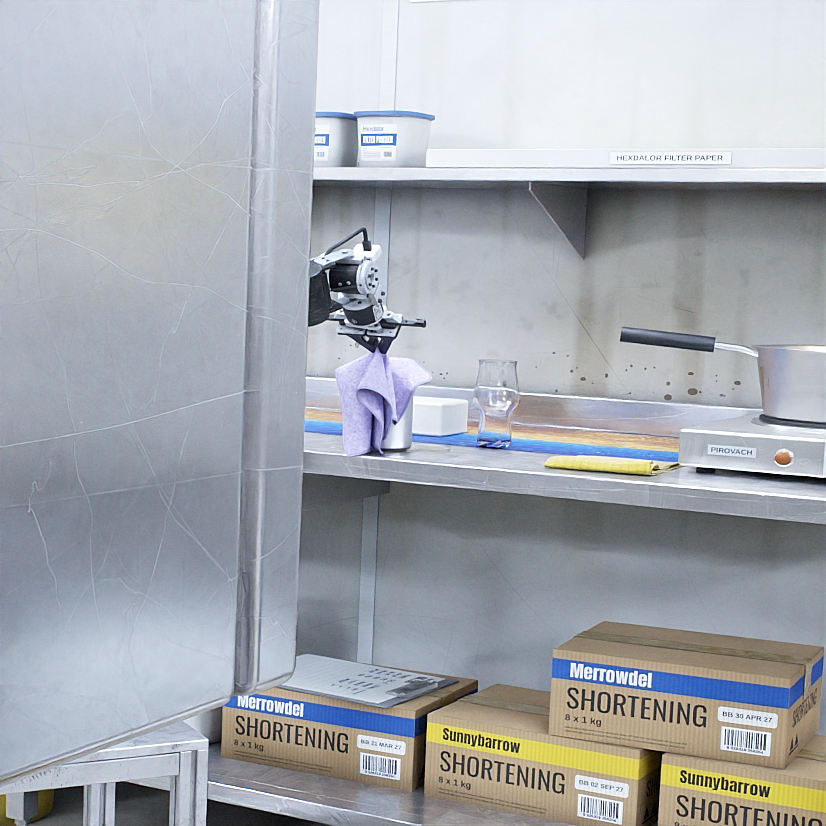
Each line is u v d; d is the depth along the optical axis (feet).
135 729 0.884
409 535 10.821
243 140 0.919
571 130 10.092
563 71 10.086
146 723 0.891
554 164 9.204
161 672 0.898
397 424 8.637
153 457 0.875
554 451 8.896
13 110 0.762
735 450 7.999
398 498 10.837
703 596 9.935
